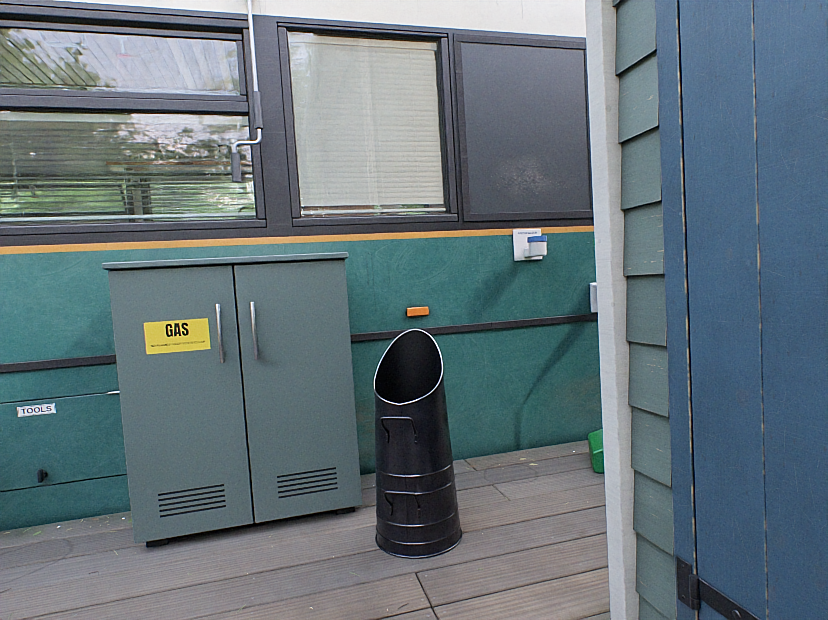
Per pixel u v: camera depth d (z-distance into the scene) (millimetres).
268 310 1512
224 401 1490
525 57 2102
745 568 715
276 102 1861
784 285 629
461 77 2033
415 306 2025
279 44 1858
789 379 632
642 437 910
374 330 1987
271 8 1844
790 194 613
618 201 913
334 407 1573
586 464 1928
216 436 1488
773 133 628
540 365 2176
